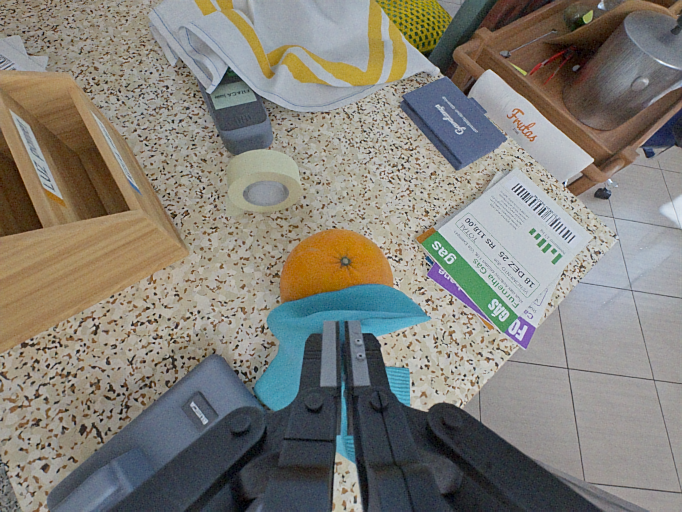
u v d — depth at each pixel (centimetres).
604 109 58.3
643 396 121.8
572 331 128.6
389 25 33.7
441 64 85.3
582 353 125.5
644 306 137.2
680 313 138.0
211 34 23.8
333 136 27.3
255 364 19.6
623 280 141.0
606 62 54.5
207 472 6.0
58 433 17.1
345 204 24.8
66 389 17.9
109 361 18.7
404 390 19.9
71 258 15.1
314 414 7.3
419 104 28.0
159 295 20.5
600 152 57.4
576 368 122.9
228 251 22.2
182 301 20.5
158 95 26.7
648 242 150.9
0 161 18.7
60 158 18.9
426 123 27.4
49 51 27.1
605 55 54.7
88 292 18.2
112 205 21.4
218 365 17.7
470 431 7.0
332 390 8.4
